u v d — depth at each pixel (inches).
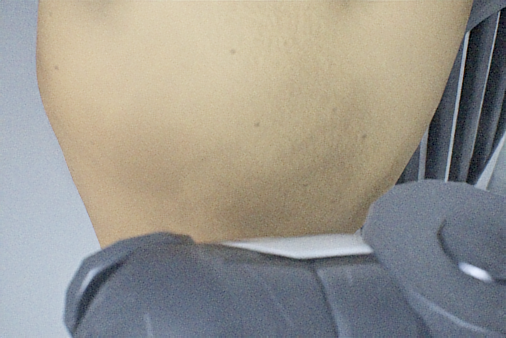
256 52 3.15
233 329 1.97
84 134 3.50
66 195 5.57
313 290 2.12
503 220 2.60
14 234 5.34
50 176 5.30
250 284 2.08
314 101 3.37
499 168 21.41
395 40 3.44
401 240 2.37
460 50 8.84
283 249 2.29
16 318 5.92
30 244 5.54
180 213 3.76
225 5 3.06
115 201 3.90
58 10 3.28
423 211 2.54
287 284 2.11
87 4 3.23
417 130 3.97
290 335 2.02
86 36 3.22
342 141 3.61
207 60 3.14
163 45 3.13
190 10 3.07
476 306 2.18
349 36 3.30
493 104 11.82
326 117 3.46
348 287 2.16
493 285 2.28
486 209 2.64
